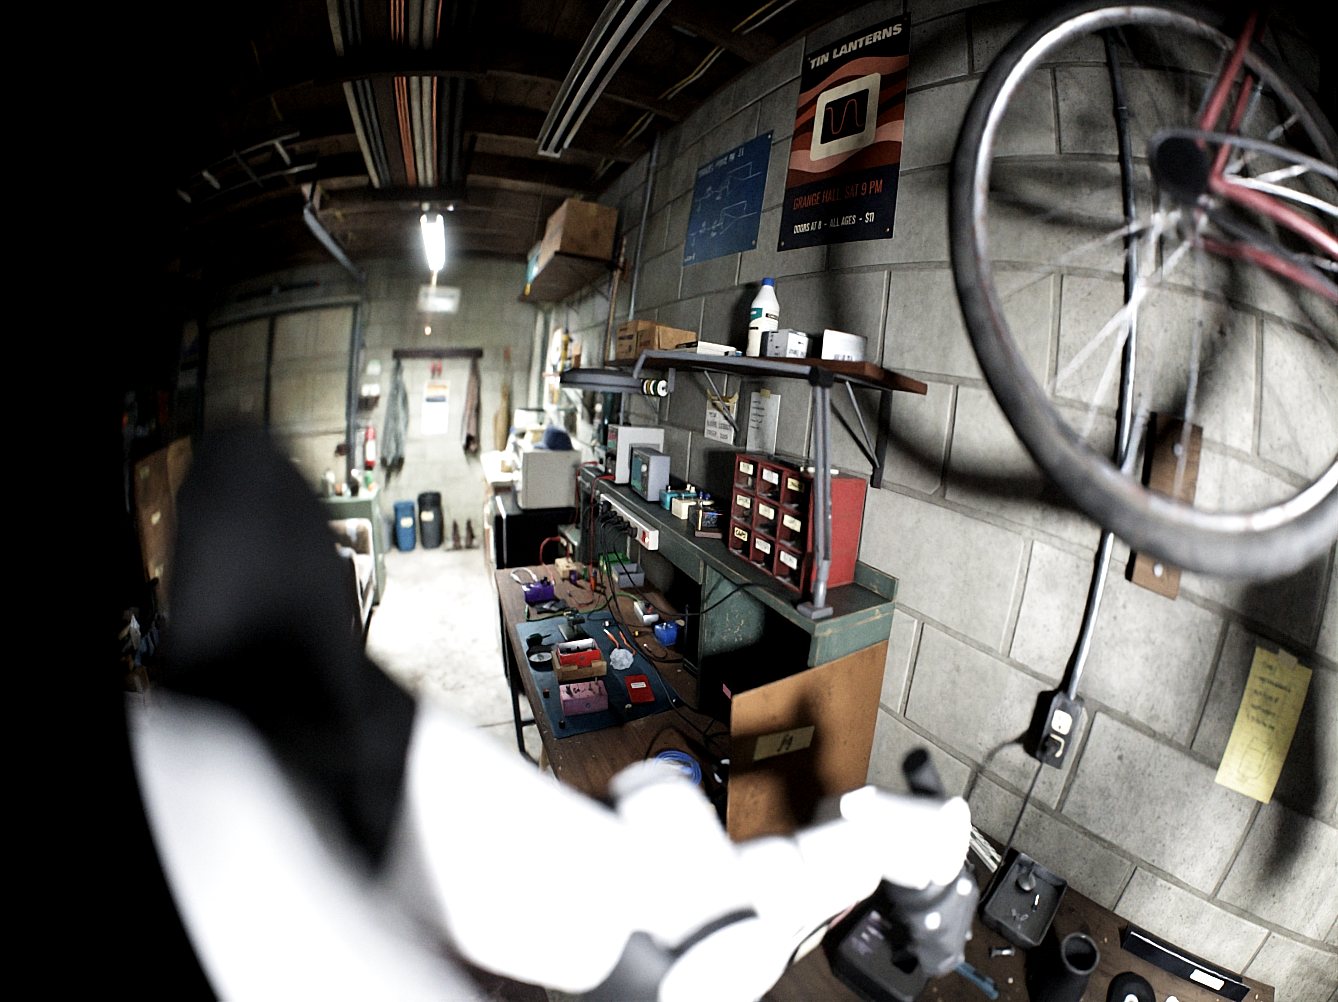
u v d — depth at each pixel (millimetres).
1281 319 328
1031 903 626
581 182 2451
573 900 161
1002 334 436
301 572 86
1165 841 510
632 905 189
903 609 980
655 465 1424
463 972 848
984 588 824
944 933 409
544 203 2780
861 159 961
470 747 156
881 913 575
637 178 2036
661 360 1328
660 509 1387
